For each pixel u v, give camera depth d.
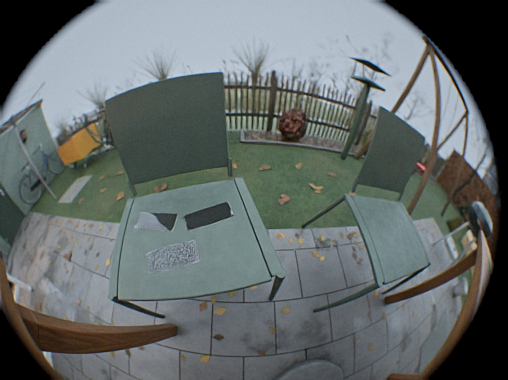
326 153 1.695
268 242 0.380
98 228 0.848
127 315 0.481
